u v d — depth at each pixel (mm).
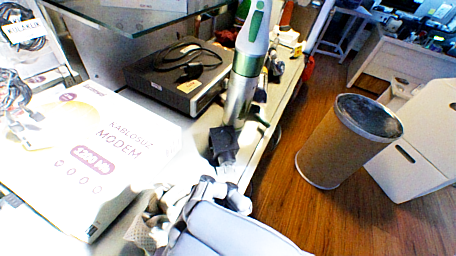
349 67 3105
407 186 1430
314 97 2432
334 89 2656
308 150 1479
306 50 846
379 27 2502
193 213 105
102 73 466
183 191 316
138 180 296
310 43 822
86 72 400
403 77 2395
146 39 541
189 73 457
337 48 3568
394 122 1182
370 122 1140
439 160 1243
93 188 252
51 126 305
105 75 475
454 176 1184
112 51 464
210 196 130
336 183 1470
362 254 1240
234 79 352
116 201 269
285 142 1810
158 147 311
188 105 430
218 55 561
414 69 2298
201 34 782
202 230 101
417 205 1568
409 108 1367
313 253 1196
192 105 423
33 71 344
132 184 286
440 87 1202
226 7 825
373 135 1057
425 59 2198
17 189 236
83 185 252
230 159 352
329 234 1292
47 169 258
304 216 1349
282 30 1394
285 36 1405
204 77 483
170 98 443
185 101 426
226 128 382
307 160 1492
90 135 306
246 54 309
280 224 1284
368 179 1670
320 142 1342
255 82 356
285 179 1531
